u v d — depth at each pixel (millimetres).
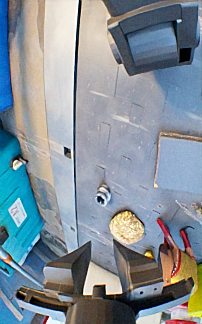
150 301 79
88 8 166
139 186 300
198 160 189
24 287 89
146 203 315
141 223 349
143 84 199
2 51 259
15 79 321
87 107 267
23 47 256
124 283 101
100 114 262
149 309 70
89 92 249
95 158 323
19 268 498
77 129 306
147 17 52
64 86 266
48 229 805
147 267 88
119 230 358
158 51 75
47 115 329
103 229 465
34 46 244
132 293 76
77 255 113
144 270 88
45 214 684
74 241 671
